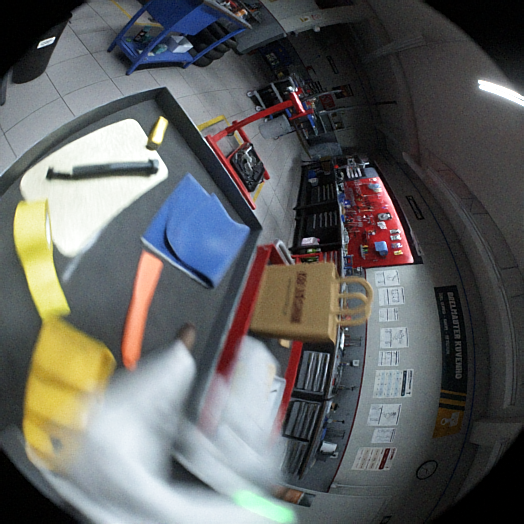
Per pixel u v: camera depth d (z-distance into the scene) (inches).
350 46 89.95
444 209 89.37
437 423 30.36
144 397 1.98
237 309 17.78
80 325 6.23
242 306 17.73
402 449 32.54
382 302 88.23
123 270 8.93
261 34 61.08
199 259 13.24
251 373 2.88
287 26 50.32
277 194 111.12
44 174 4.16
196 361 12.75
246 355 3.61
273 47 123.18
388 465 29.90
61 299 4.57
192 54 39.98
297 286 18.94
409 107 75.26
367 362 73.48
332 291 16.64
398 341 70.52
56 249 5.43
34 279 3.49
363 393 64.30
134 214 9.62
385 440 41.32
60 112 13.80
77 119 4.25
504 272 27.45
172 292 11.84
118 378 7.35
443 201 88.01
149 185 10.37
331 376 61.11
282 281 20.23
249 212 18.54
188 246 12.89
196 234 13.72
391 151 186.43
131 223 9.46
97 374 6.20
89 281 7.06
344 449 48.34
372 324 84.38
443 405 34.53
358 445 46.60
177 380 2.98
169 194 11.93
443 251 79.09
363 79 128.50
